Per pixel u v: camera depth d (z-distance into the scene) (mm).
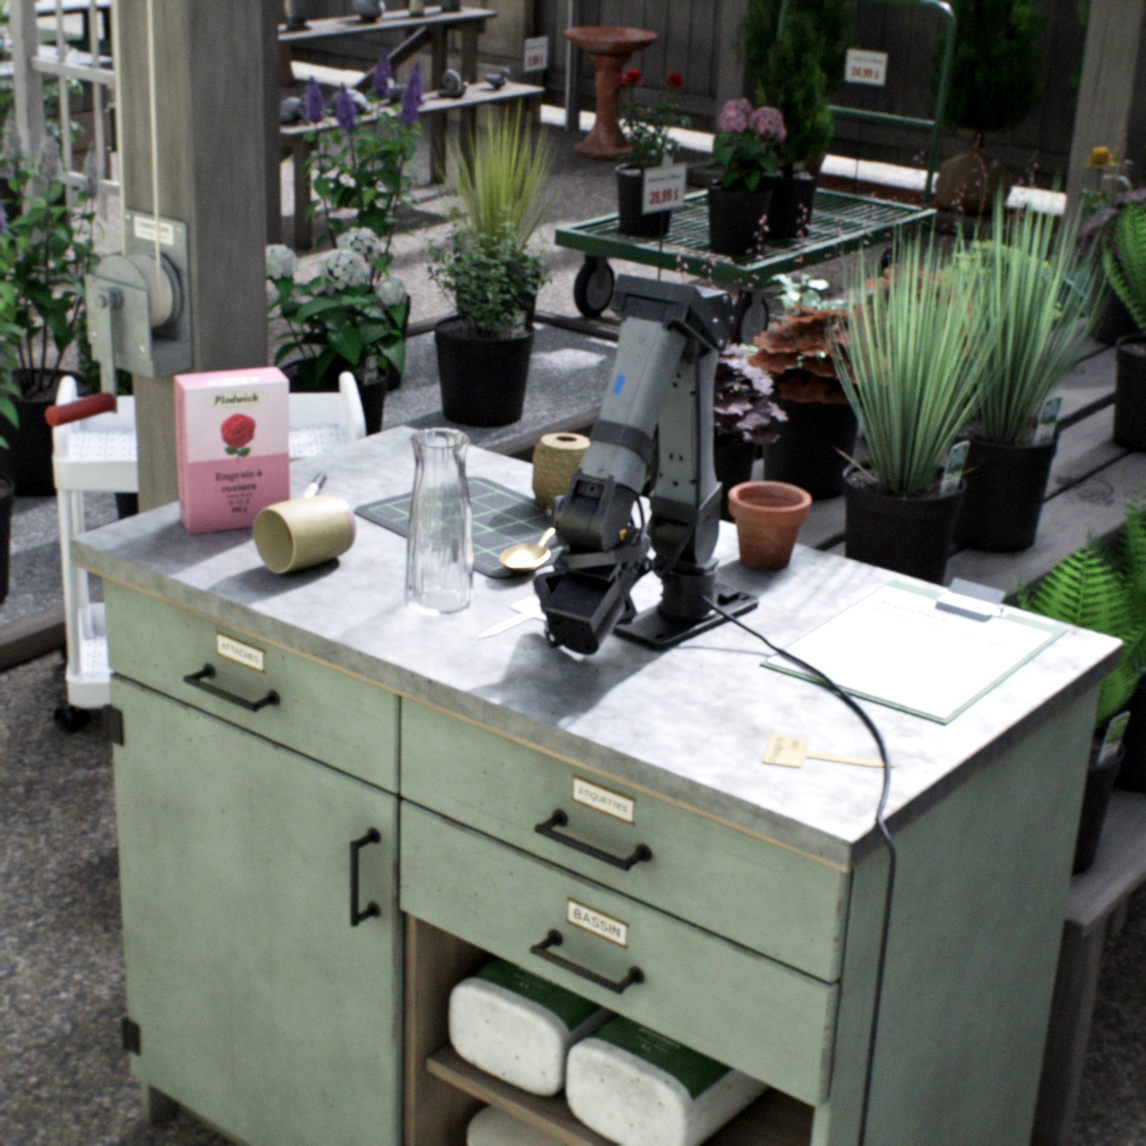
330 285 5946
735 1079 2347
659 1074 2295
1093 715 2392
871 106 9189
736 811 1977
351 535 2459
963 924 2240
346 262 4937
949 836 2139
